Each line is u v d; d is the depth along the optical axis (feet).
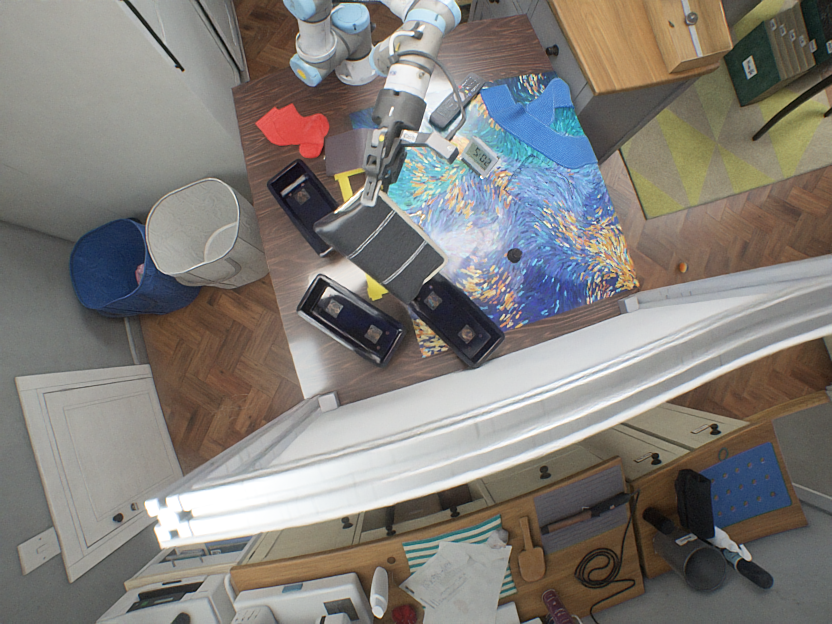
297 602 2.944
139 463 4.722
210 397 5.739
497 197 3.077
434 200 3.077
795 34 5.249
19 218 3.669
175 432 5.719
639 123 4.018
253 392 5.740
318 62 2.452
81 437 3.849
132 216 4.652
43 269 3.972
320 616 2.938
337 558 3.202
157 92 2.810
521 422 0.947
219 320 5.780
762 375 5.713
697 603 2.907
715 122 5.862
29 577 2.971
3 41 2.102
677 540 3.016
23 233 3.818
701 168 5.830
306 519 0.937
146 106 2.910
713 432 3.627
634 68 2.957
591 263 3.056
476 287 3.052
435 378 3.004
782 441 5.669
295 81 3.127
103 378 4.533
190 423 5.724
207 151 3.996
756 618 2.692
